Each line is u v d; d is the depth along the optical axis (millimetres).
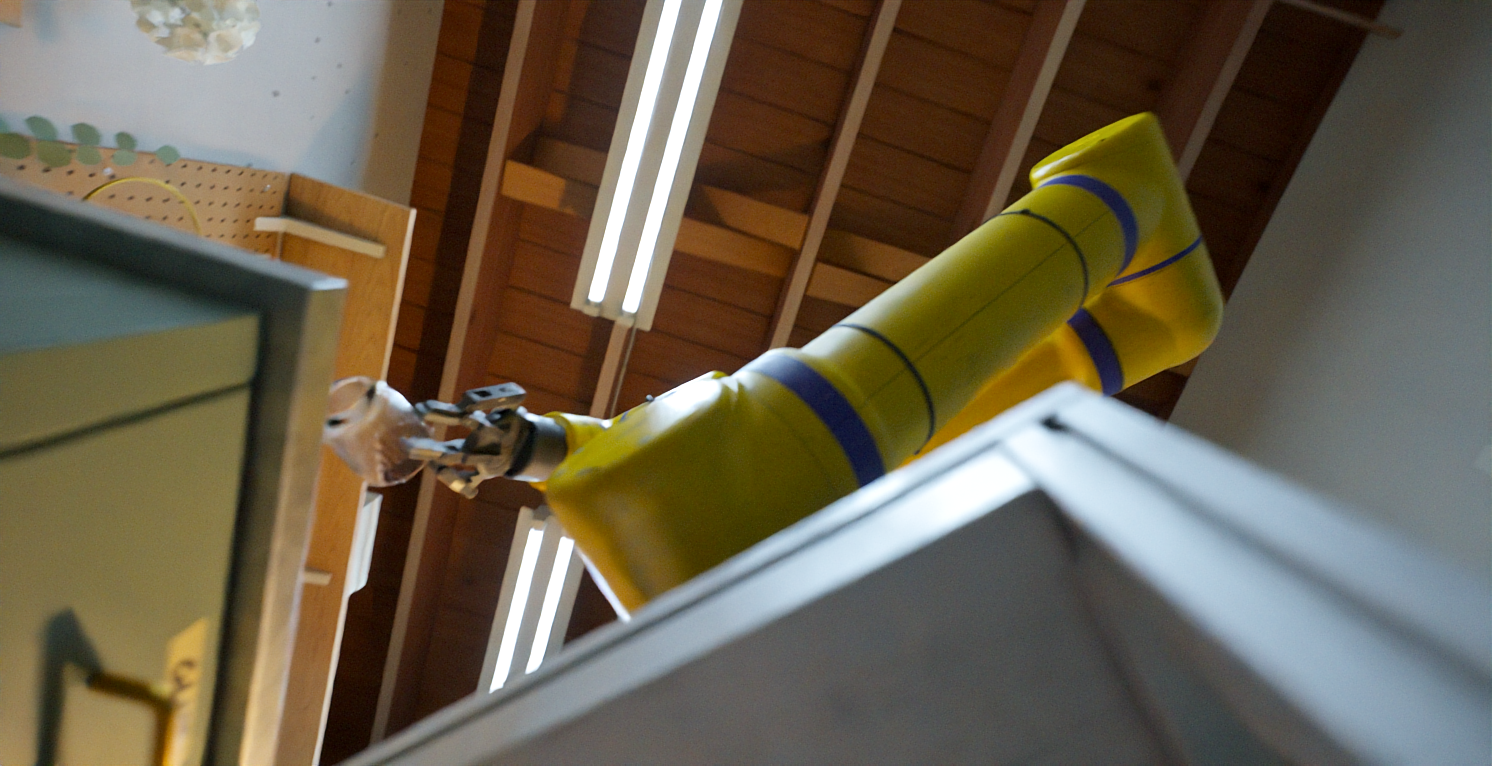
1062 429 246
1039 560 222
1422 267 1220
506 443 692
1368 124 1425
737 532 420
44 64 743
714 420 423
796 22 1713
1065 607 269
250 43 813
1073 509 191
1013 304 564
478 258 1645
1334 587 130
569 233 1856
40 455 243
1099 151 664
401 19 1332
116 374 262
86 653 291
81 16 765
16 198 324
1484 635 106
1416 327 1196
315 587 1361
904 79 1746
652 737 242
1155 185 667
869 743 287
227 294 335
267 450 356
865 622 229
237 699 398
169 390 290
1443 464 1089
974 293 555
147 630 322
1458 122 1243
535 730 246
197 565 342
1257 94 1753
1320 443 1302
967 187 1811
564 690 262
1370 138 1409
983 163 1735
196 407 308
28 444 241
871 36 1541
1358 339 1293
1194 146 1563
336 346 370
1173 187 676
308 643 1395
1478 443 1052
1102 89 1747
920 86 1750
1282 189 1763
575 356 1946
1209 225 1834
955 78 1744
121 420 274
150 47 850
